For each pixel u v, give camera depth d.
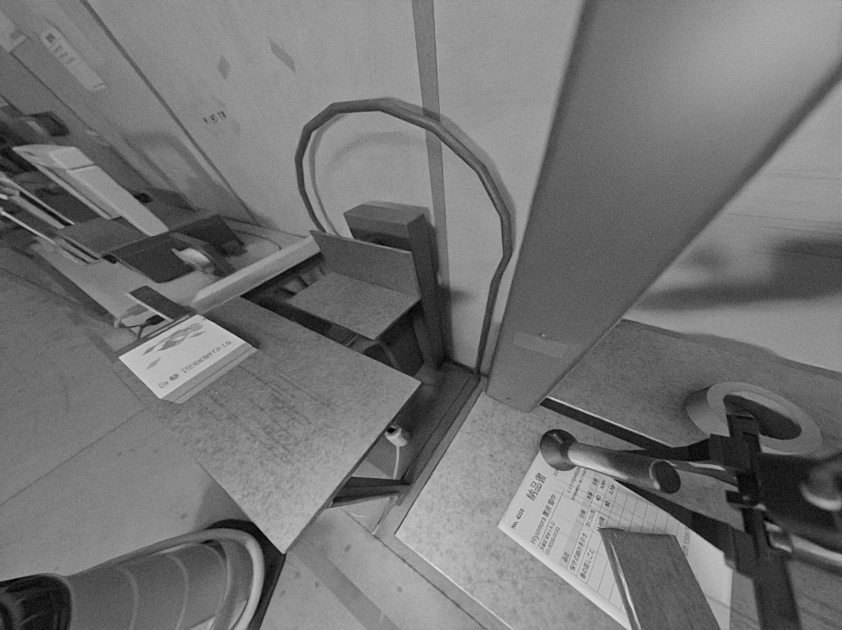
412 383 0.427
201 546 0.713
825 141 0.263
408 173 0.536
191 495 0.963
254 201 0.959
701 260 0.402
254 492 0.330
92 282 0.866
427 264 0.658
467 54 0.344
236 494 0.330
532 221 0.150
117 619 0.464
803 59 0.072
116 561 0.615
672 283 0.451
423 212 0.600
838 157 0.267
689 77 0.084
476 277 0.690
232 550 0.690
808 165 0.280
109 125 1.047
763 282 0.385
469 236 0.590
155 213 0.872
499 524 0.320
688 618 0.246
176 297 0.756
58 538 0.900
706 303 0.450
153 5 0.515
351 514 0.879
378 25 0.366
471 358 1.130
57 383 1.424
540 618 0.264
